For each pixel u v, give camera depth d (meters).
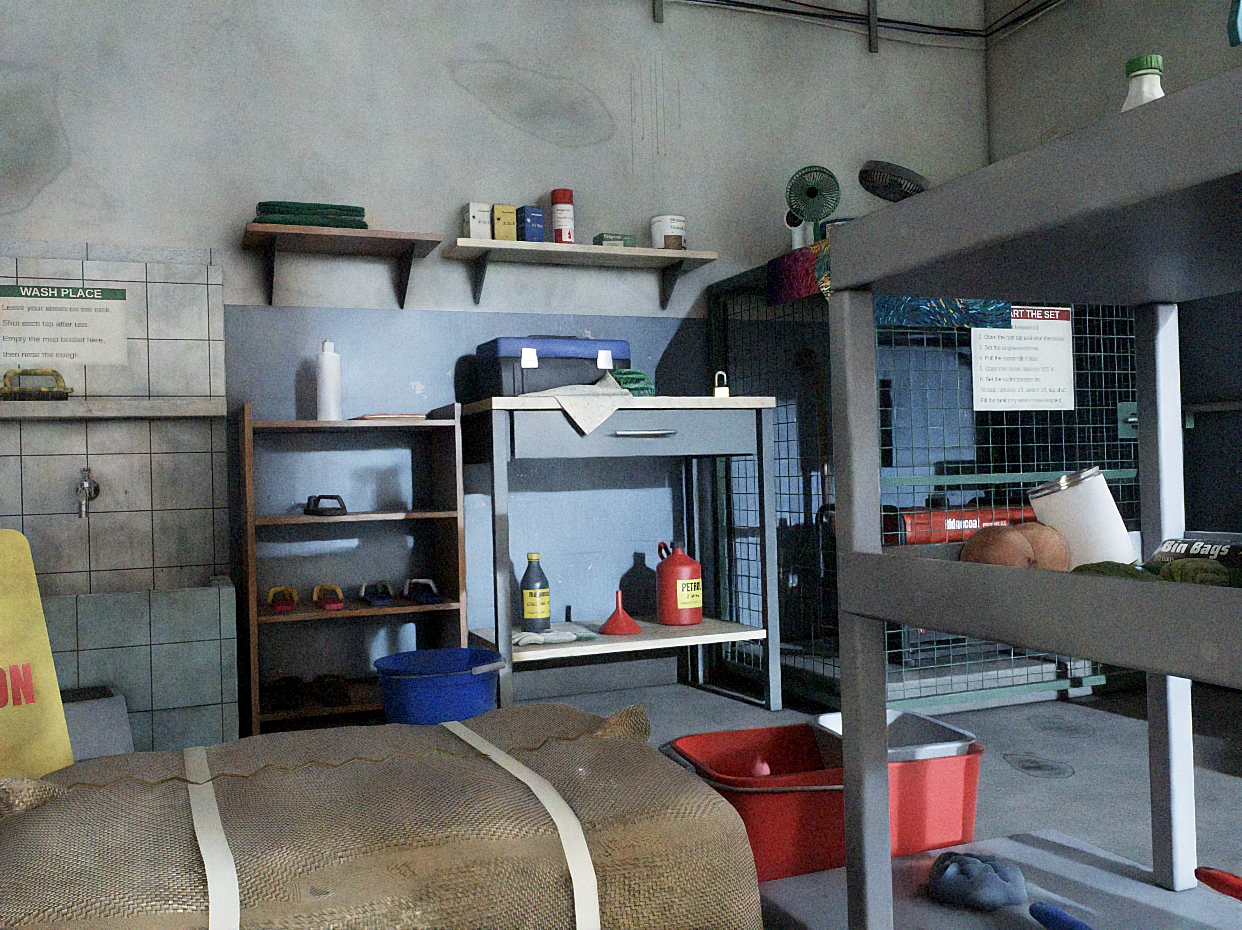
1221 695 3.023
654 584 3.410
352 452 3.074
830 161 3.682
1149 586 0.760
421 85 3.169
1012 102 3.814
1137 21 3.312
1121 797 2.136
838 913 1.223
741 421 2.972
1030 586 0.867
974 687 2.921
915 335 3.797
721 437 2.948
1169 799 1.257
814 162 3.659
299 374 3.025
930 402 3.814
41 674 1.389
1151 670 0.761
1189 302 3.164
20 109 2.783
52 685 1.394
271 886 0.597
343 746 0.846
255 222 2.810
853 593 1.097
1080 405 3.557
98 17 2.855
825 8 3.660
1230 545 1.091
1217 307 3.079
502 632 2.711
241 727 2.949
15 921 0.559
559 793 0.731
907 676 2.907
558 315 3.310
